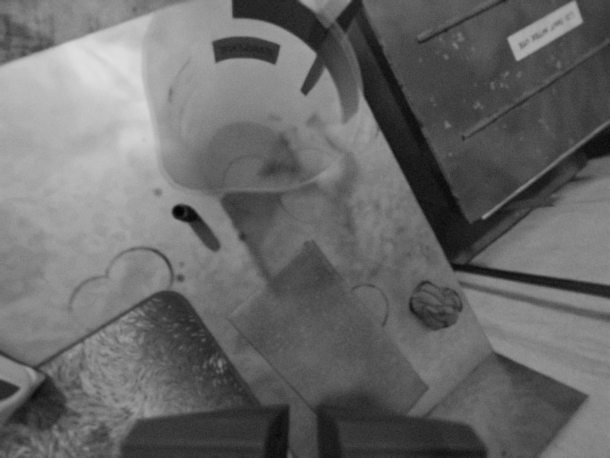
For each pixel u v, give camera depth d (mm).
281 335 303
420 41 343
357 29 378
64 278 249
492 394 338
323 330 316
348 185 327
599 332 342
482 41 374
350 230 328
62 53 248
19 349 240
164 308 270
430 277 360
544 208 674
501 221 603
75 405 251
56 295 248
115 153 260
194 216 250
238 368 293
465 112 367
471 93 369
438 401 365
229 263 289
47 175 245
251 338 294
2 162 236
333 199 321
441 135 356
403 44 339
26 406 241
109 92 258
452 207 380
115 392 259
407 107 351
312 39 162
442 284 366
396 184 345
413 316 353
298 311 308
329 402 320
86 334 253
